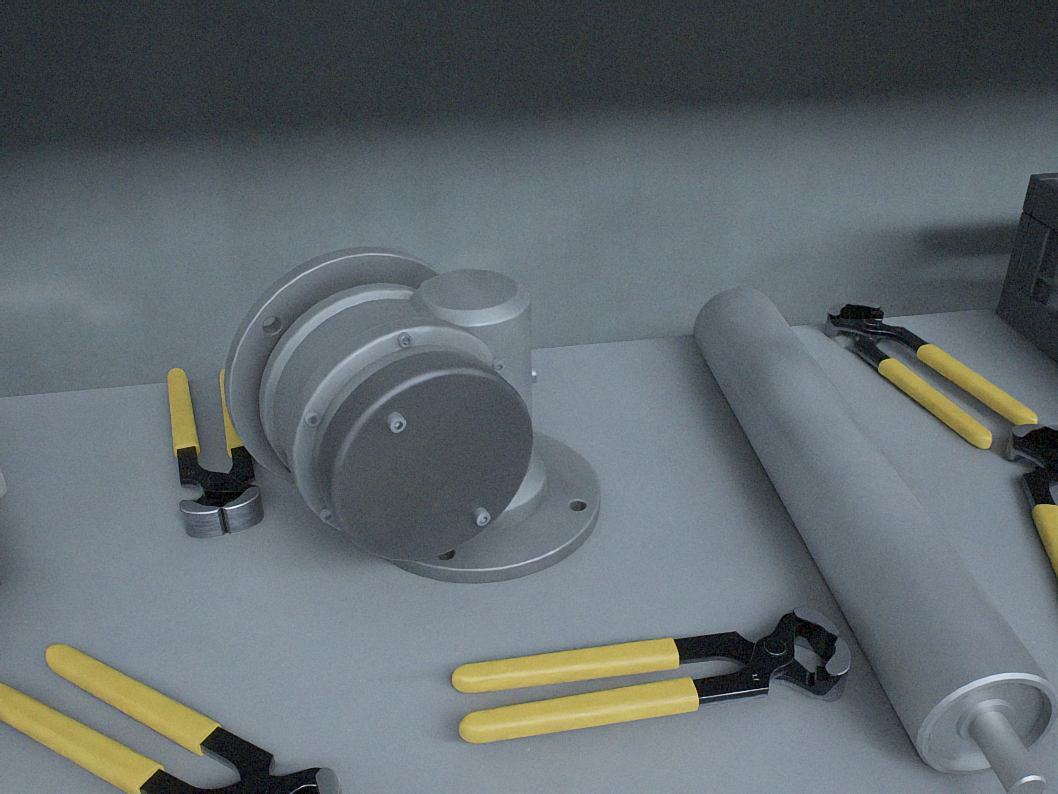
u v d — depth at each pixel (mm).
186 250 755
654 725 439
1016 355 723
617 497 582
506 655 476
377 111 726
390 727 440
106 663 473
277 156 730
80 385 797
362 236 773
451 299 497
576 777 416
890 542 456
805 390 569
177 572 529
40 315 761
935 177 830
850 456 512
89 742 412
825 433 532
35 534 557
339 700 453
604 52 731
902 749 426
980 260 880
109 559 539
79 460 620
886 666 424
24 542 551
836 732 435
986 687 386
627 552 540
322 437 456
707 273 841
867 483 492
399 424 443
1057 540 527
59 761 425
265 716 445
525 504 544
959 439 630
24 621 498
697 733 435
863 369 708
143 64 682
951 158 824
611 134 764
